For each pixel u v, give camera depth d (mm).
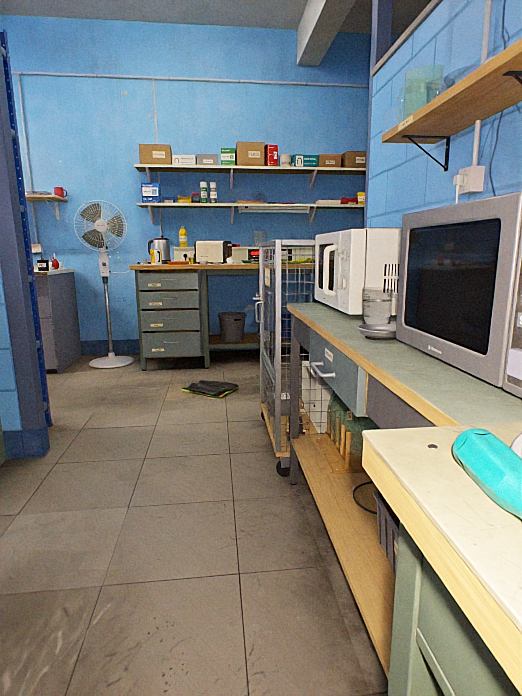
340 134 3981
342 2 2853
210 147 3876
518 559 220
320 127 3949
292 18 3575
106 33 3598
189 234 4012
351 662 1024
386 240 1212
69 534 1498
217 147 3883
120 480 1851
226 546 1432
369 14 3519
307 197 4066
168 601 1207
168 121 3792
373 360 786
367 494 1352
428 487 287
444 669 312
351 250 1207
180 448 2150
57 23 3542
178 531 1510
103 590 1247
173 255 4035
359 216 4159
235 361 3859
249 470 1931
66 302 3713
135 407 2723
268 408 2173
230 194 3980
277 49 3772
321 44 3432
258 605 1192
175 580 1285
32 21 3519
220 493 1747
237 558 1376
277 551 1406
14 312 1919
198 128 3832
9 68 2054
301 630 1112
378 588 974
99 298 4039
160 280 3401
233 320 3807
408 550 362
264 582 1275
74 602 1205
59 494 1746
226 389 2945
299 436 1780
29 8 3402
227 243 3566
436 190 1598
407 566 365
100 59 3632
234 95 3810
